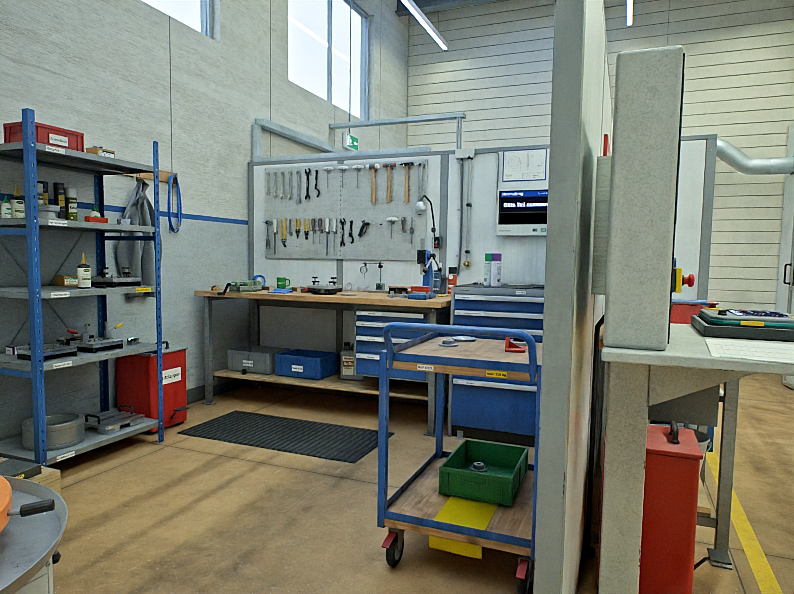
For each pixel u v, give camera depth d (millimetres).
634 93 1187
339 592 1963
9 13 3027
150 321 4025
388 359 2041
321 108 6097
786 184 6592
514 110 7810
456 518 2104
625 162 1203
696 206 3663
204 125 4443
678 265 3727
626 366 1464
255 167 4937
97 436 3173
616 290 1227
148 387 3621
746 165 6455
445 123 8196
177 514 2535
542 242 4050
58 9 3282
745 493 2865
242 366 4516
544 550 1276
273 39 5236
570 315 1220
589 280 1787
